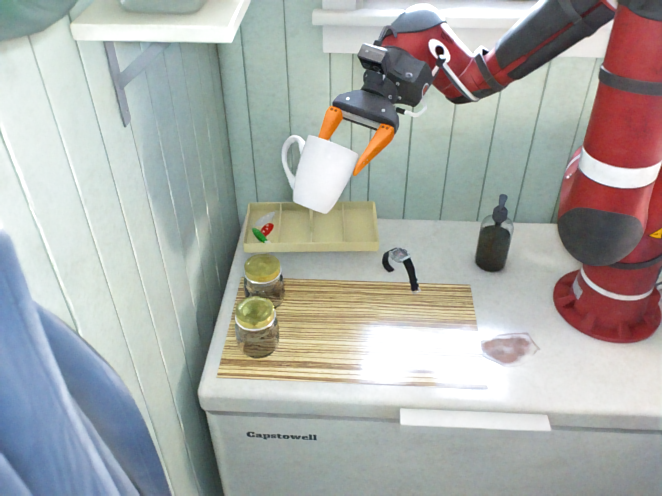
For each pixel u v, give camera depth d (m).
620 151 0.829
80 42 0.716
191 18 0.693
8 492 0.328
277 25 1.325
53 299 0.671
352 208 1.441
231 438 1.211
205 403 1.136
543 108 1.412
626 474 1.214
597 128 0.843
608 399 1.103
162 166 1.021
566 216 0.955
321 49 1.353
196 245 1.251
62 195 0.683
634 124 0.803
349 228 1.387
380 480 1.278
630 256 1.129
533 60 1.000
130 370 0.906
